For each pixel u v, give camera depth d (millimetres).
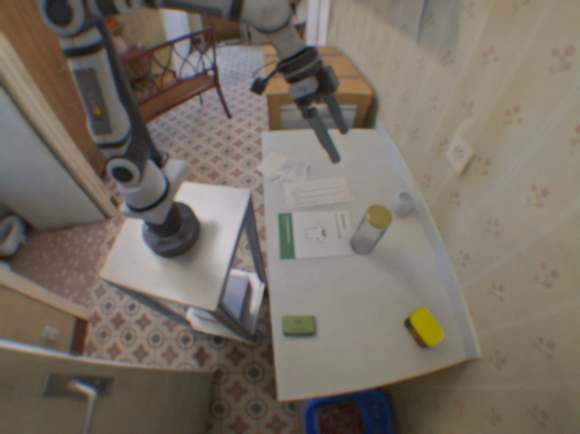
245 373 1208
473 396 451
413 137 733
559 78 241
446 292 590
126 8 222
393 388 912
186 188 787
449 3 425
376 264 643
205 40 4168
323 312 573
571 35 204
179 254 645
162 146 2268
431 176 664
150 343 1269
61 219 1608
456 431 484
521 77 309
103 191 1635
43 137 1062
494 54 354
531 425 282
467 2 373
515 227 377
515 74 320
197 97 2811
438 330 489
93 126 339
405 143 790
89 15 211
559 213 280
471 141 479
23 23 891
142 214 509
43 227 1632
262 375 1205
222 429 1026
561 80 239
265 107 2626
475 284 495
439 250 626
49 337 926
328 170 837
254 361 1248
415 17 570
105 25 307
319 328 551
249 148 2218
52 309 1015
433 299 581
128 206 514
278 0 252
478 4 348
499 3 301
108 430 372
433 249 656
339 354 515
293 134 948
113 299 1406
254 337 1257
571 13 194
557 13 212
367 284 611
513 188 376
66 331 1086
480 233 480
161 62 2957
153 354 1234
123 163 410
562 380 247
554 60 241
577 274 247
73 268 1511
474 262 501
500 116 380
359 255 658
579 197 243
